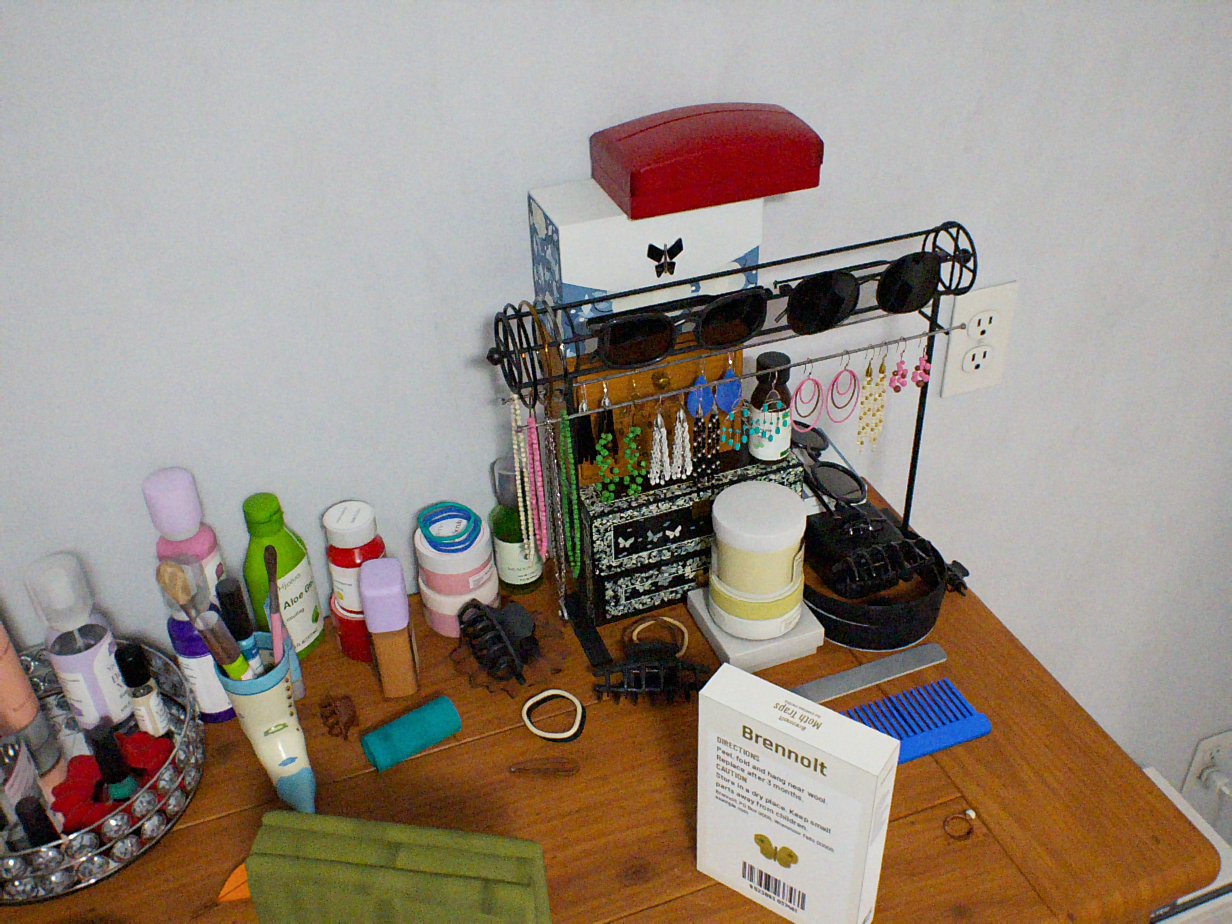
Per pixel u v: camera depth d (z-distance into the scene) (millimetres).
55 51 741
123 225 812
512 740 912
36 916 800
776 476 990
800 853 736
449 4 811
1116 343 1232
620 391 939
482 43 833
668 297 909
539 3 832
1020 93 1020
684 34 883
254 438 935
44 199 785
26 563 922
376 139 843
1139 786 859
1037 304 1162
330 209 858
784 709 701
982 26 971
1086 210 1119
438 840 667
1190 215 1171
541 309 826
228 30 770
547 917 695
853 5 919
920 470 1229
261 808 867
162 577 768
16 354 833
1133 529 1417
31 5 723
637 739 909
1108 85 1049
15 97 747
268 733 862
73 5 731
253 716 854
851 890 725
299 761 864
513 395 877
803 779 698
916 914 781
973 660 966
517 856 661
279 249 860
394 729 886
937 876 803
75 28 738
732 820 760
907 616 956
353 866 656
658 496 963
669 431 950
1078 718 913
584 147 903
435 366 958
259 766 899
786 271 1032
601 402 913
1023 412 1238
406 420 975
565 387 825
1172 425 1338
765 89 931
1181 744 1746
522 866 654
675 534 984
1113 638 1529
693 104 916
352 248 880
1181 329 1257
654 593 1013
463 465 1020
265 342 895
